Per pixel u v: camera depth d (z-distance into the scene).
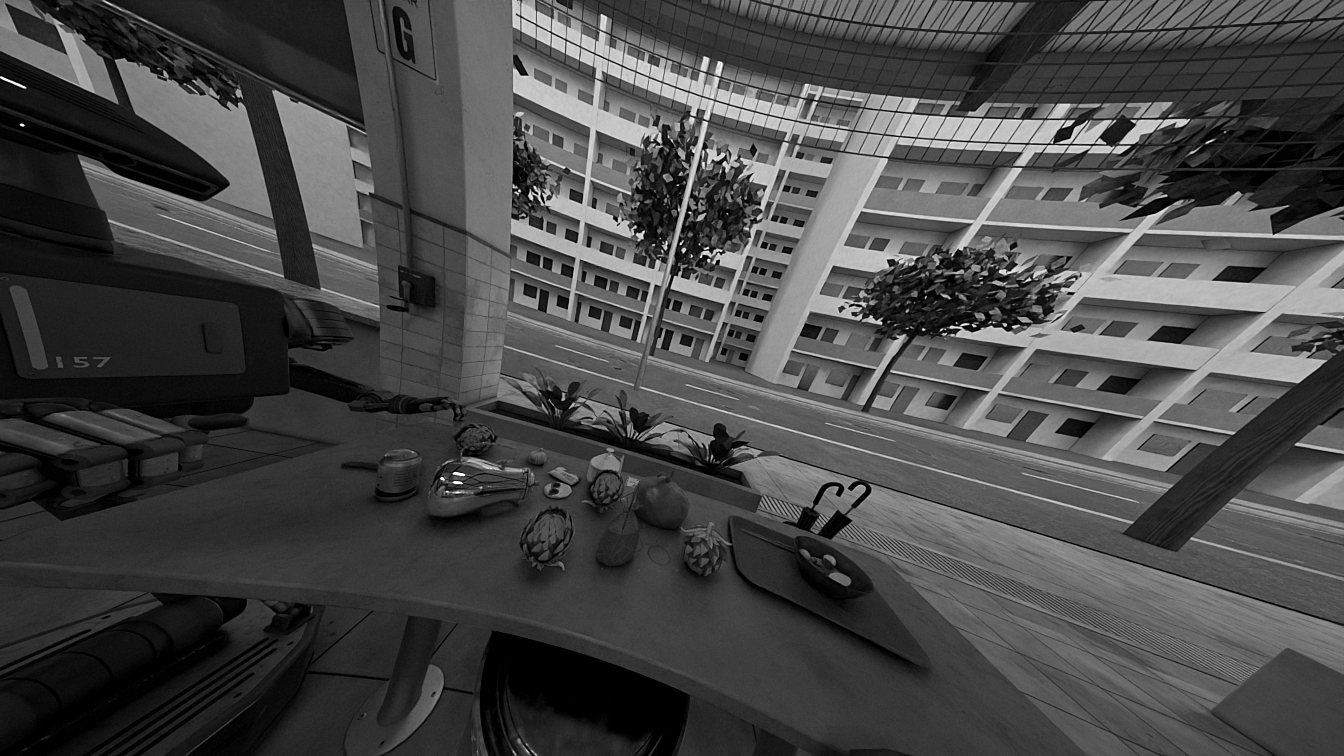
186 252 2.162
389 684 1.051
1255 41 2.192
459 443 1.015
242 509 0.728
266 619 1.039
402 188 1.687
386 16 1.564
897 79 2.276
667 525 0.927
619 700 0.622
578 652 0.605
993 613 2.583
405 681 1.040
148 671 0.905
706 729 1.241
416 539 0.712
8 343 0.602
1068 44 2.179
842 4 2.114
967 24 2.127
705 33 2.266
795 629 0.764
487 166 1.815
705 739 1.217
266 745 1.036
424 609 0.603
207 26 1.791
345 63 1.757
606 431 2.313
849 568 0.956
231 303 0.729
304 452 2.112
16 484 0.325
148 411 0.736
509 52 1.872
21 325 0.603
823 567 0.922
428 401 1.025
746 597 0.796
